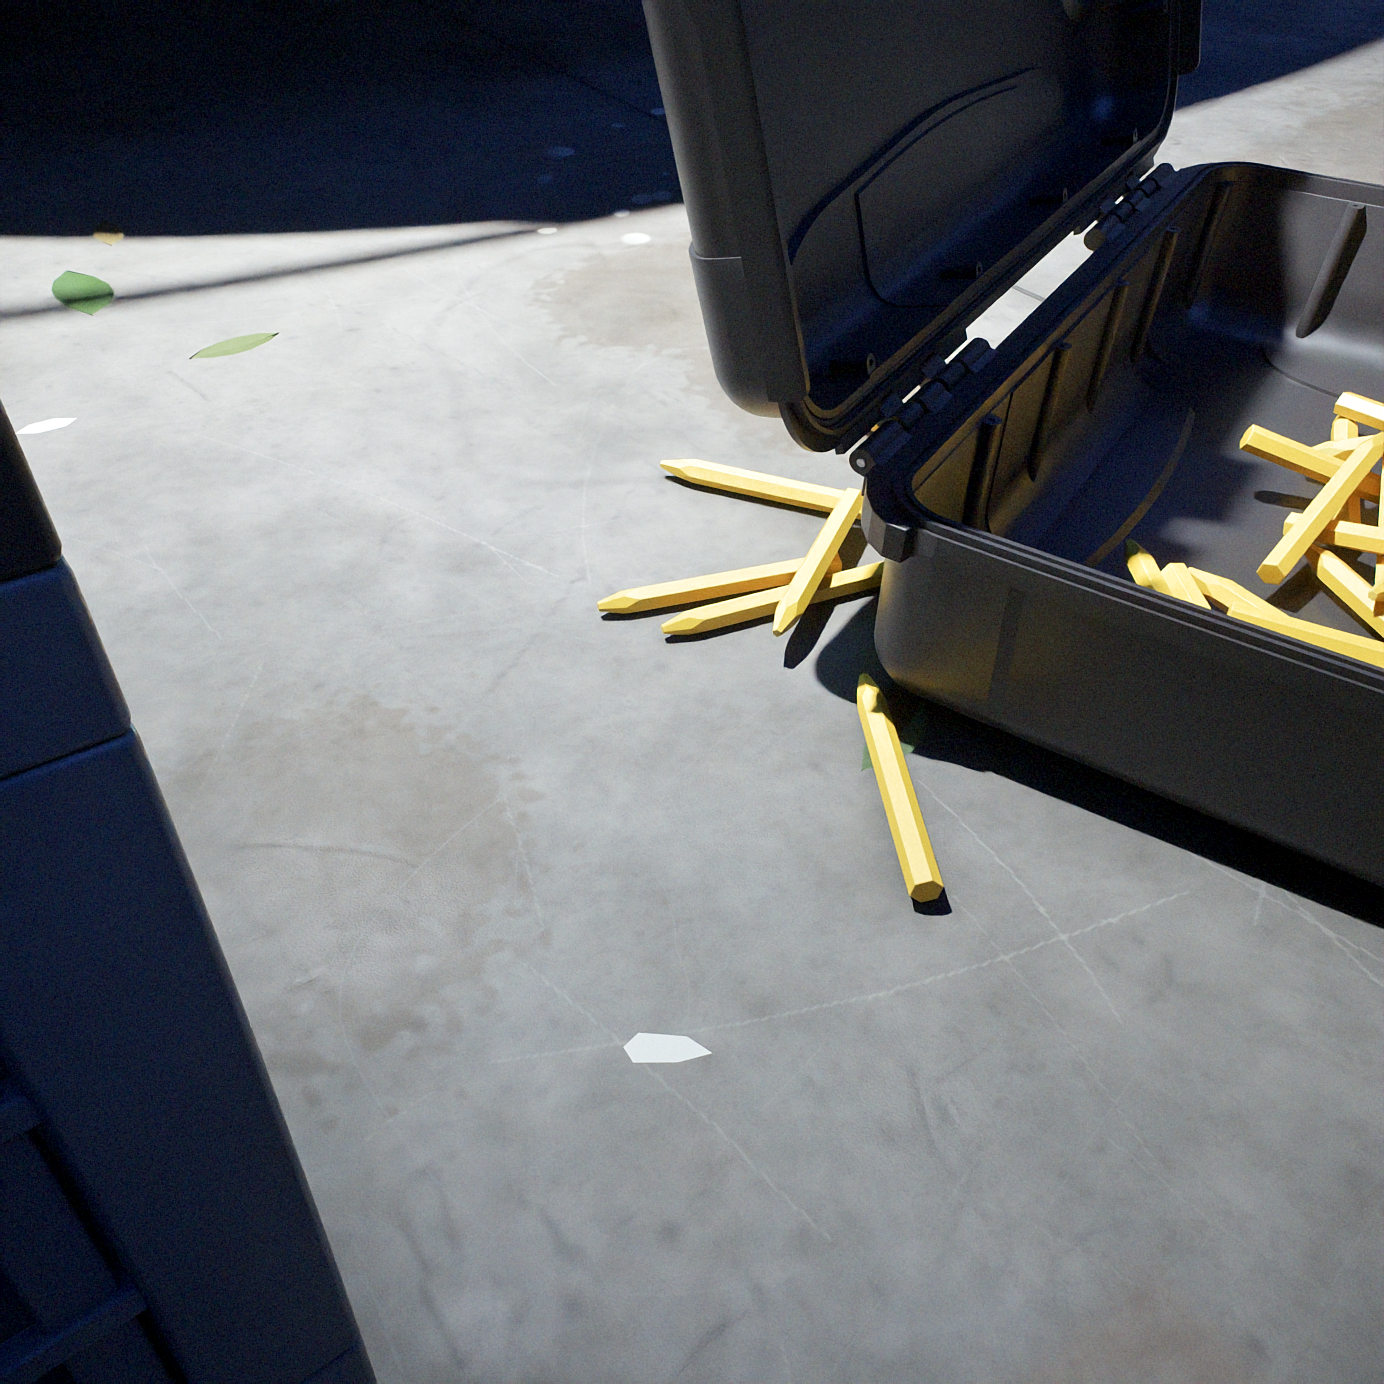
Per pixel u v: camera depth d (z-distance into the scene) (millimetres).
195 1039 213
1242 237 752
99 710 169
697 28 383
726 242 434
